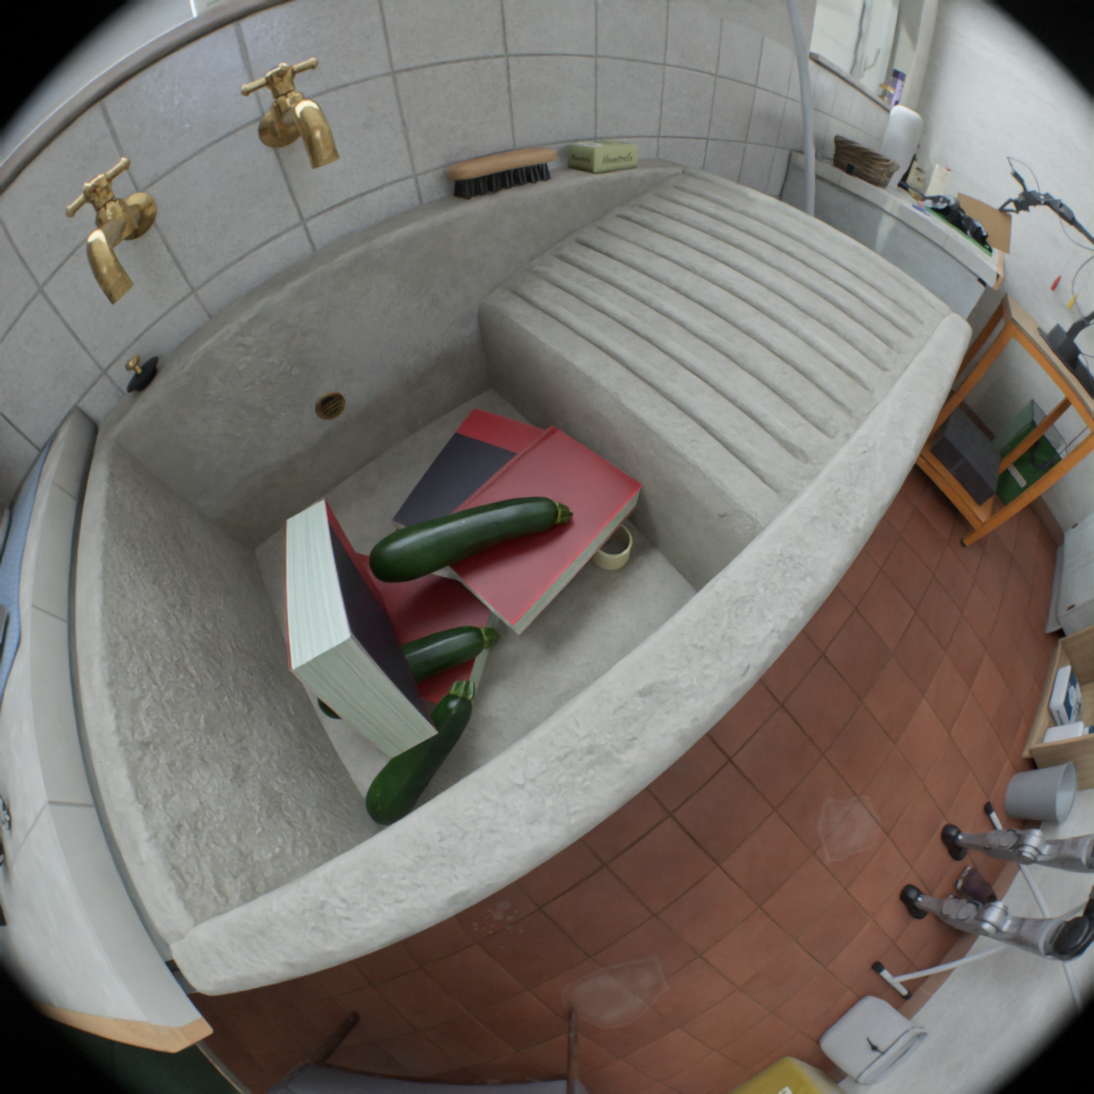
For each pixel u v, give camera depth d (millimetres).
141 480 273
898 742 813
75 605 164
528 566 384
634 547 487
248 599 410
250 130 163
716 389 347
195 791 163
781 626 144
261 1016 409
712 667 138
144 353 259
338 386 427
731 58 301
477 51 211
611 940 664
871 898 615
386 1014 521
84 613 149
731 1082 346
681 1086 369
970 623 934
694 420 348
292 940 87
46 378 156
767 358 342
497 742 397
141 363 263
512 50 225
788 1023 450
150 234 171
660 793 830
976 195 571
